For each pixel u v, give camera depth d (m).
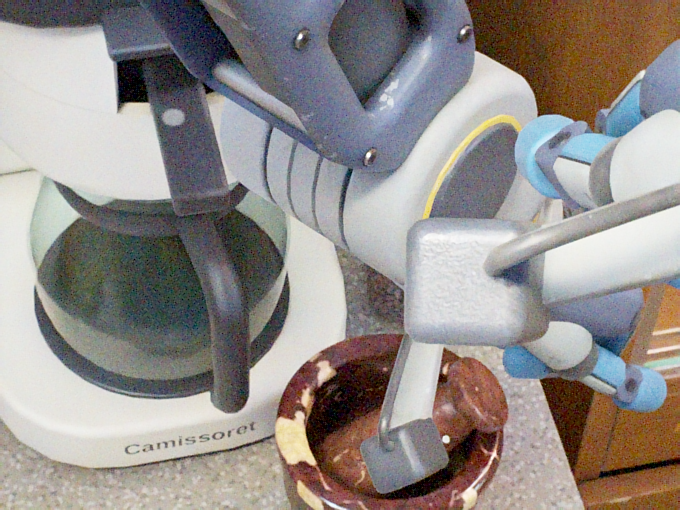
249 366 0.882
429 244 0.272
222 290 0.845
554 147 0.428
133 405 0.950
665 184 0.374
